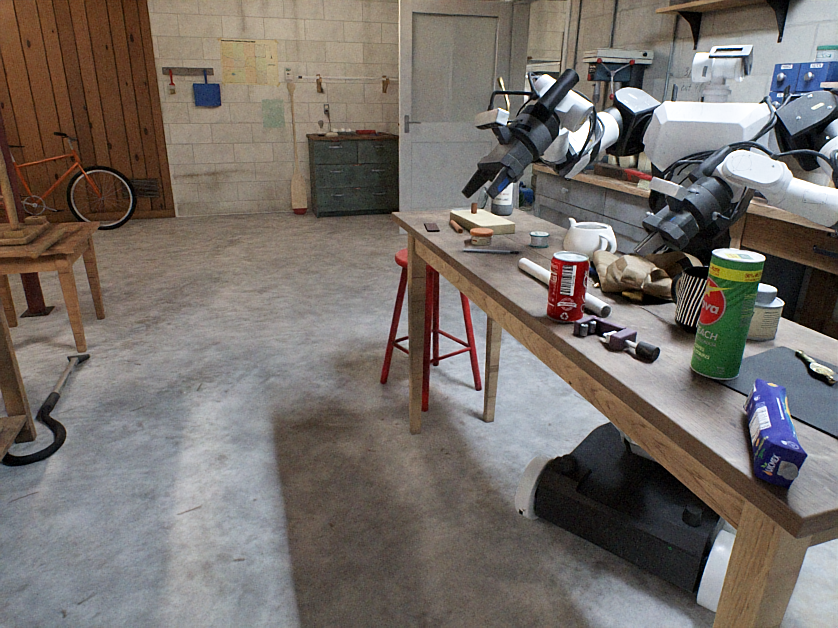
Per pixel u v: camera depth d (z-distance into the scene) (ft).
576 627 4.633
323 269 14.088
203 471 6.502
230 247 16.001
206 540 5.493
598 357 2.918
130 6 17.334
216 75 18.728
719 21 9.389
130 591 4.906
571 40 13.516
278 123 19.799
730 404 2.480
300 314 11.193
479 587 5.009
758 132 4.141
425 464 6.687
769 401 2.178
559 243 5.190
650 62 10.835
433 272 7.484
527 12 16.533
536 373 8.926
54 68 17.287
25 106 17.393
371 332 10.388
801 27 8.035
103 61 17.610
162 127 18.732
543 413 7.797
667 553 4.778
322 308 11.522
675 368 2.808
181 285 12.791
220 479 6.372
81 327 9.314
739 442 2.204
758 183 3.664
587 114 3.701
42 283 12.814
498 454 6.891
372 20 19.581
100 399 7.992
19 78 17.105
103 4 17.111
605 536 5.137
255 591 4.934
